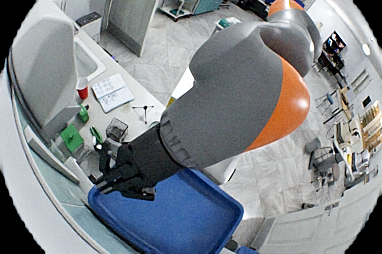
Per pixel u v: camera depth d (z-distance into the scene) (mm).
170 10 2833
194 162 218
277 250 1145
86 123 759
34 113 251
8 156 58
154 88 2091
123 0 1725
